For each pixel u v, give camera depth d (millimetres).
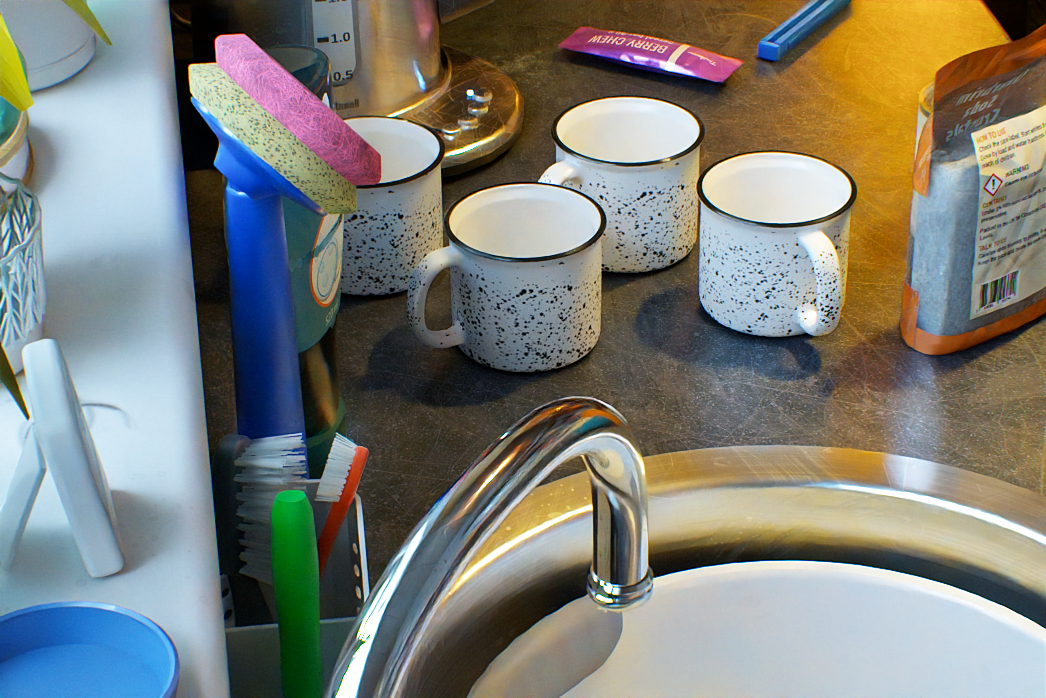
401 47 1718
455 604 1338
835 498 1417
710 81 1825
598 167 1564
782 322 1529
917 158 1473
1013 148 1473
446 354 1530
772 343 1535
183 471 1034
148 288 1152
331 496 1144
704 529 1426
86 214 1209
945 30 1889
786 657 1425
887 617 1404
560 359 1507
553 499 1402
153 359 1103
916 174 1478
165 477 1030
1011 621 1365
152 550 989
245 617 1152
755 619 1415
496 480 978
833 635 1416
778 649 1423
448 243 1639
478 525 963
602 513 1107
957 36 1881
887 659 1413
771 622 1416
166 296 1147
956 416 1467
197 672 928
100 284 1156
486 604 1364
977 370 1507
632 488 1096
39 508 1013
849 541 1427
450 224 1501
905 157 1727
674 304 1574
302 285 1342
